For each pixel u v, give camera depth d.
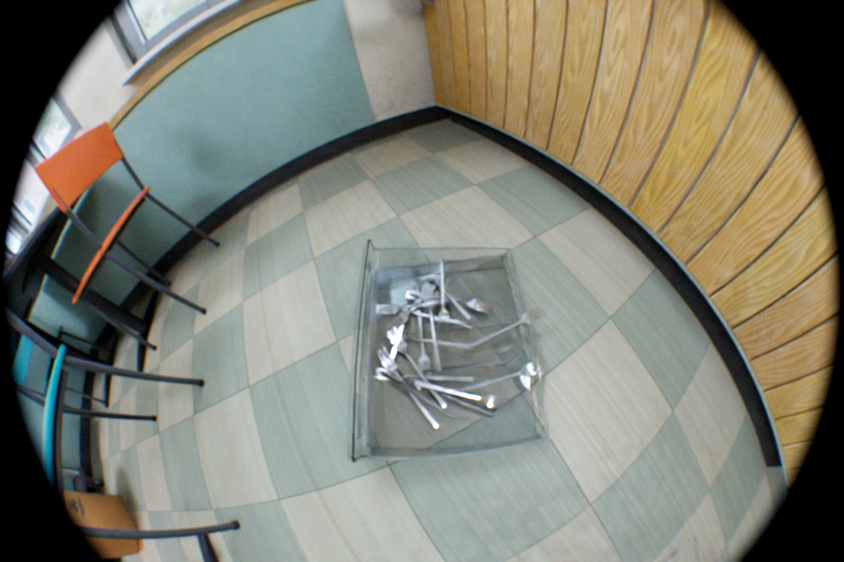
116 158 0.262
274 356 0.521
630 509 0.220
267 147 0.816
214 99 0.506
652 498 0.213
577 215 0.624
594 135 0.424
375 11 0.522
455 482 0.340
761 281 0.140
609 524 0.219
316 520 0.309
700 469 0.190
